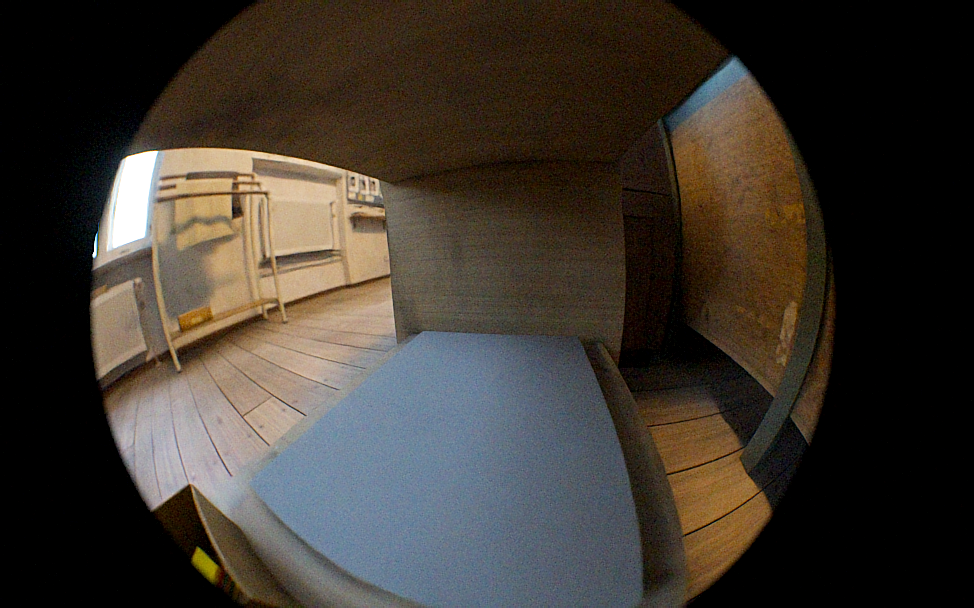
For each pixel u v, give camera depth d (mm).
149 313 448
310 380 634
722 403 286
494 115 202
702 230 355
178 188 416
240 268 1262
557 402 229
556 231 383
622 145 228
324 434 189
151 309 469
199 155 570
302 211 1869
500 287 446
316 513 99
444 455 174
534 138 260
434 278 482
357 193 2593
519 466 155
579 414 204
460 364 337
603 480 121
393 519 109
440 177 414
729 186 200
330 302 1914
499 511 116
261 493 96
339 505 113
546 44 77
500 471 153
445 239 450
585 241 371
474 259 445
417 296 508
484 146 296
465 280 463
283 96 90
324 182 2171
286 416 448
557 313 425
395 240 484
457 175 404
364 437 193
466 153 323
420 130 230
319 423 205
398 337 558
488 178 389
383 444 185
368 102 148
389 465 161
